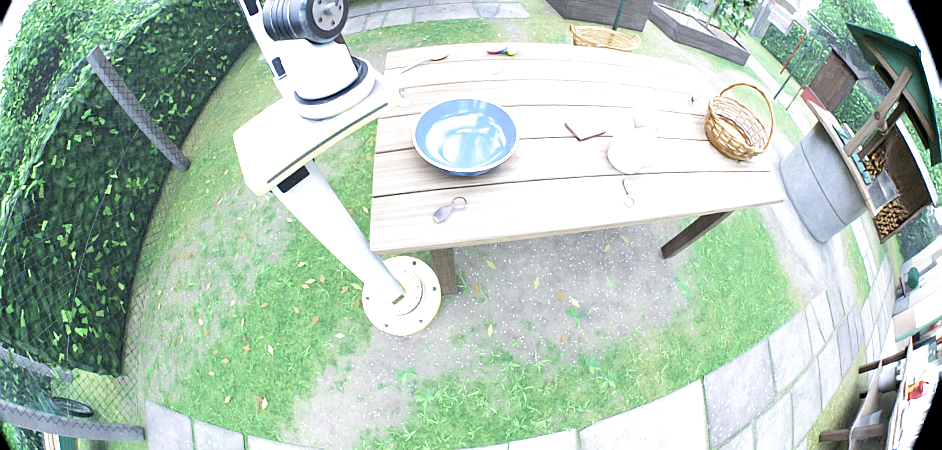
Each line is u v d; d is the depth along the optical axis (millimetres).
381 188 635
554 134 706
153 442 741
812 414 644
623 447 900
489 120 691
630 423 950
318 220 508
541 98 777
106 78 690
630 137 566
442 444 970
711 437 834
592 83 826
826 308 989
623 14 2492
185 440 819
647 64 927
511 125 641
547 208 604
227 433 897
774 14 2470
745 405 867
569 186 630
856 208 749
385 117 750
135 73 1102
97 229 901
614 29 1946
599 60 905
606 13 2513
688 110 794
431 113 666
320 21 256
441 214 592
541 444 950
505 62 870
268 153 337
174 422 855
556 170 651
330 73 317
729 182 644
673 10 2782
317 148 360
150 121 1223
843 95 1641
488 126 693
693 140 719
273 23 244
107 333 863
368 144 1694
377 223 594
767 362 950
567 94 790
